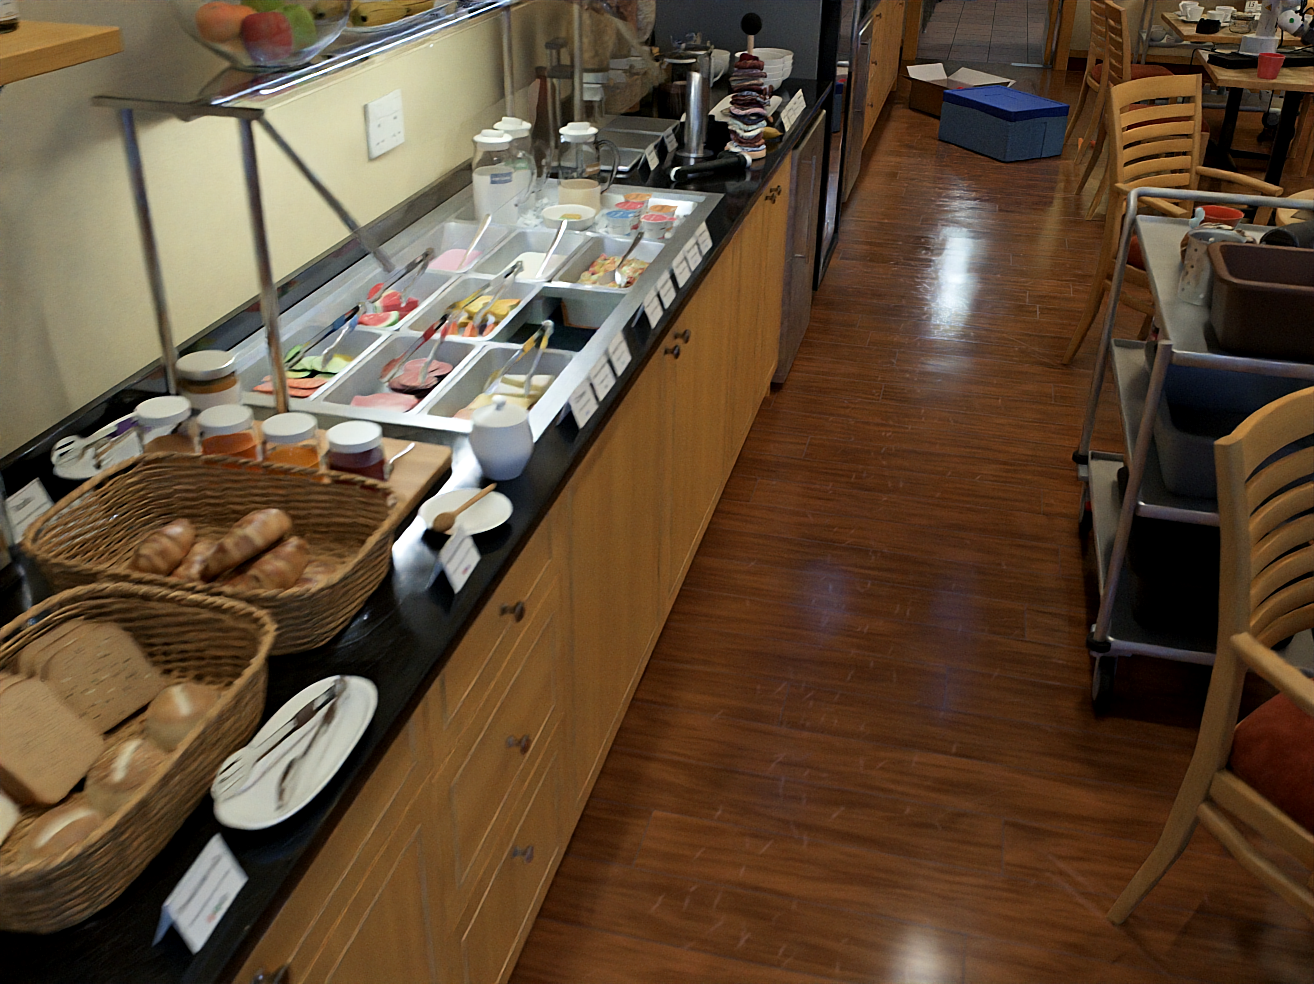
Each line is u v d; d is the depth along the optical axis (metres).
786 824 2.468
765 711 2.771
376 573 1.512
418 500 1.716
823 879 2.344
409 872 1.517
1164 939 2.238
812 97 4.089
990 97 7.211
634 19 3.319
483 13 3.105
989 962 2.185
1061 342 4.699
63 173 1.747
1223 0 9.021
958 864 2.385
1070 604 3.166
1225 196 3.132
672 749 2.654
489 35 3.160
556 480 1.786
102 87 1.801
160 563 1.477
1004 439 3.975
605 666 2.362
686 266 2.544
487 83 3.189
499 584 1.597
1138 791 2.572
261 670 1.275
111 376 1.906
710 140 3.495
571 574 2.038
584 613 2.160
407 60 2.734
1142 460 2.481
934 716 2.768
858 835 2.446
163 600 1.389
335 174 2.492
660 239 2.789
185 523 1.523
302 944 1.251
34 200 1.700
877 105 7.347
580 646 2.163
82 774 1.217
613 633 2.390
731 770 2.601
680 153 3.405
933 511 3.564
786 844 2.421
